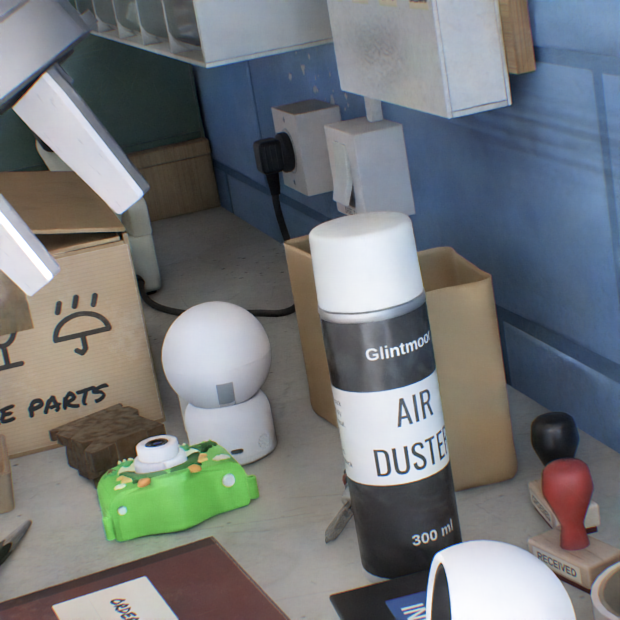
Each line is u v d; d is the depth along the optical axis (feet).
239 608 2.663
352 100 4.390
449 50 3.132
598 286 3.153
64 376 3.766
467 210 3.737
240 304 4.802
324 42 4.077
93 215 3.870
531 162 3.319
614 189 2.981
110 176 2.008
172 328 3.463
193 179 6.216
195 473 3.197
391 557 2.767
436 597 2.167
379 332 2.642
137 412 3.666
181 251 5.626
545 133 3.219
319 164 4.521
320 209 4.966
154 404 3.840
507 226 3.527
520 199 3.421
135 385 3.817
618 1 2.788
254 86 5.390
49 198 4.110
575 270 3.239
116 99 6.108
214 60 3.999
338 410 2.746
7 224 1.883
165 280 5.251
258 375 3.447
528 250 3.447
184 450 3.267
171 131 6.203
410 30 3.249
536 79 3.198
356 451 2.733
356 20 3.563
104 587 2.833
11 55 1.897
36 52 1.917
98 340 3.767
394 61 3.386
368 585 2.695
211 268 5.307
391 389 2.671
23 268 1.917
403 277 2.642
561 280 3.318
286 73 4.968
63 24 1.948
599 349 3.220
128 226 5.032
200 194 6.239
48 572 3.105
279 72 5.044
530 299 3.502
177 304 4.925
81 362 3.769
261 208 5.715
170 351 3.435
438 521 2.760
